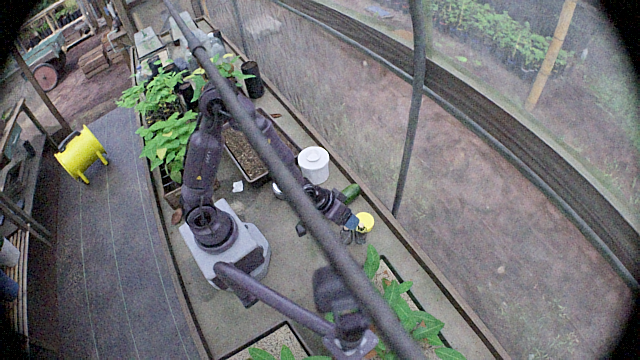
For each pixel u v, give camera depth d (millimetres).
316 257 958
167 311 1639
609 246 394
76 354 1439
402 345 155
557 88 2663
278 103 1445
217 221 748
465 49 3161
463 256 1701
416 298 783
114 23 2108
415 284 868
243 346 751
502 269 1616
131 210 2136
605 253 438
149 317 1616
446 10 3552
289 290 897
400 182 998
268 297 444
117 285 1753
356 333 280
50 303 1662
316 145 1250
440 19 3335
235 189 1144
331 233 205
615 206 364
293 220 1047
